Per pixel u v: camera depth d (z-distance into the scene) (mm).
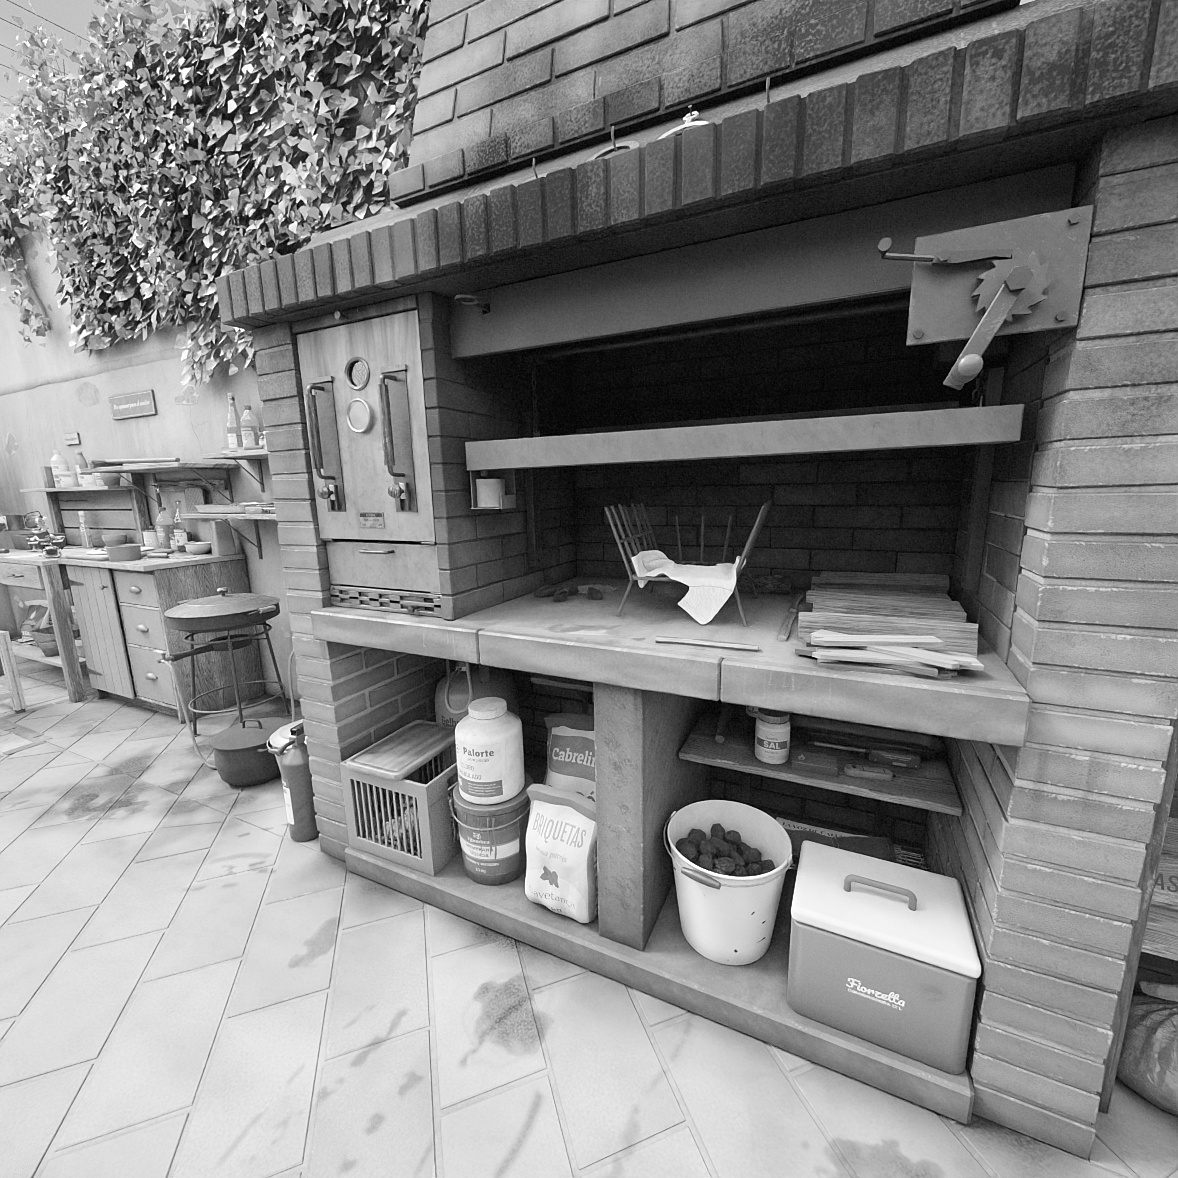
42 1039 1187
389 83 2104
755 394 1604
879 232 889
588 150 1218
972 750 1156
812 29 995
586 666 1149
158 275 2828
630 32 1169
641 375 1741
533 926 1378
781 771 1330
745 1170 935
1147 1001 1068
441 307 1253
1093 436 765
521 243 1024
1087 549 788
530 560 1666
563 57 1242
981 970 973
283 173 2260
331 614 1482
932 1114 1011
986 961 951
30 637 3668
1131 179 705
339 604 1568
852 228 904
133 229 2756
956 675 914
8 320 3744
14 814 2036
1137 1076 1014
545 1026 1192
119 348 3223
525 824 1526
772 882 1187
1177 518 739
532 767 2142
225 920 1508
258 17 2142
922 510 1472
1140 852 827
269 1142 990
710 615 1268
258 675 3158
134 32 2554
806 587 1639
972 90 708
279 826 1927
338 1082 1088
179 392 3052
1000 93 697
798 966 1106
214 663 2931
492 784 1455
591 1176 931
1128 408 744
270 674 3161
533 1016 1215
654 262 1053
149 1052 1155
